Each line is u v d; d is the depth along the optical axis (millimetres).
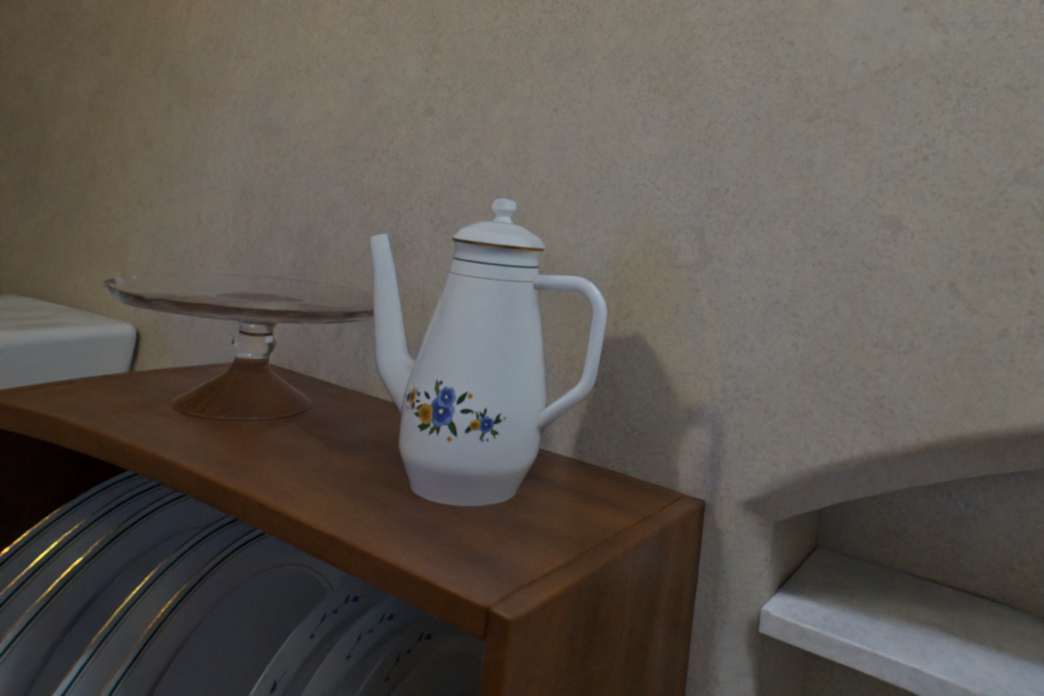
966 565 751
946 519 766
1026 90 604
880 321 631
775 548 692
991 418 582
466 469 583
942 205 621
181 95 1182
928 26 647
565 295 786
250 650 710
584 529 578
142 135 1220
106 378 825
